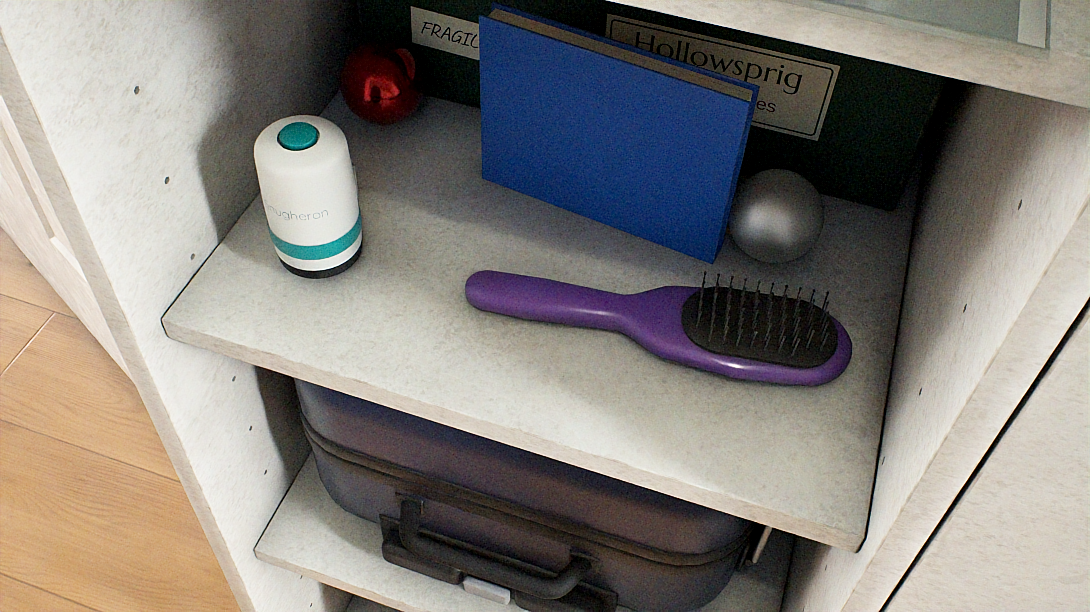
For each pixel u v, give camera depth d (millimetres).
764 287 647
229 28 603
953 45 320
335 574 832
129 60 523
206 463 725
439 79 743
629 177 639
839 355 592
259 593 885
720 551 708
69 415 1396
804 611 691
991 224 448
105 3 494
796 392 595
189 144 596
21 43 448
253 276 640
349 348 605
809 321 593
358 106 704
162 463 1352
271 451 828
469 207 685
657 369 602
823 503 548
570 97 616
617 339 616
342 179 581
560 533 731
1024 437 407
